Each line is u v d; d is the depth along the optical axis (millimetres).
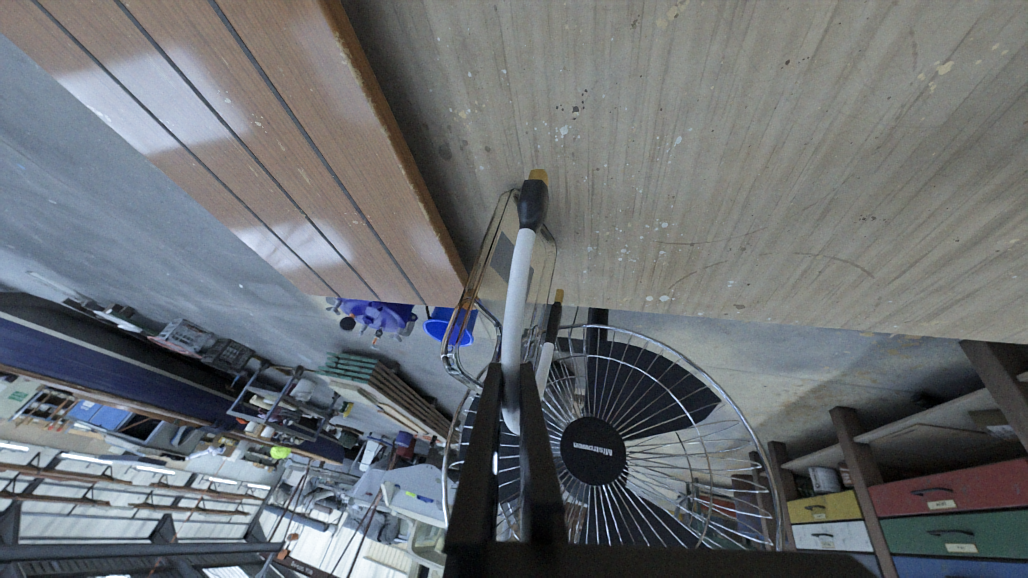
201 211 1785
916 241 210
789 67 156
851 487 1967
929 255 215
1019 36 132
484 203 270
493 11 165
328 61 167
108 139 1479
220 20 164
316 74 174
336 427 9090
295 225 294
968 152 166
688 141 193
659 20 153
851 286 250
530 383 96
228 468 13133
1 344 3258
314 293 405
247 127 215
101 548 4210
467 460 56
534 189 117
